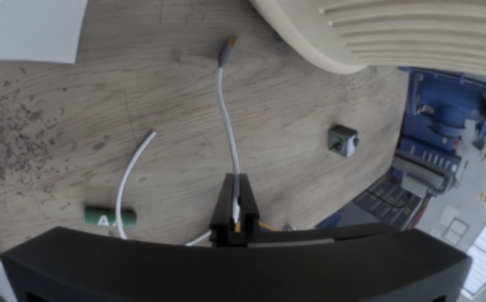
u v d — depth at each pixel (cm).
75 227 15.5
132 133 15.5
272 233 5.2
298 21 12.6
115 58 12.8
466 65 6.9
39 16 8.5
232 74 17.7
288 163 25.6
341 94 26.1
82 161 14.2
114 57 12.7
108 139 14.7
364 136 33.9
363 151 35.8
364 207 162.6
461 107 36.7
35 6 8.0
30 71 9.8
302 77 21.6
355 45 12.1
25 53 8.9
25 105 10.4
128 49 13.0
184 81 16.0
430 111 229.8
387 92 33.6
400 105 39.6
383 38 9.6
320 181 31.2
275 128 22.4
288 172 26.3
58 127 12.3
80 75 12.0
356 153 34.4
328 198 35.0
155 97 15.4
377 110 33.5
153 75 14.6
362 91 28.6
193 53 15.4
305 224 34.4
